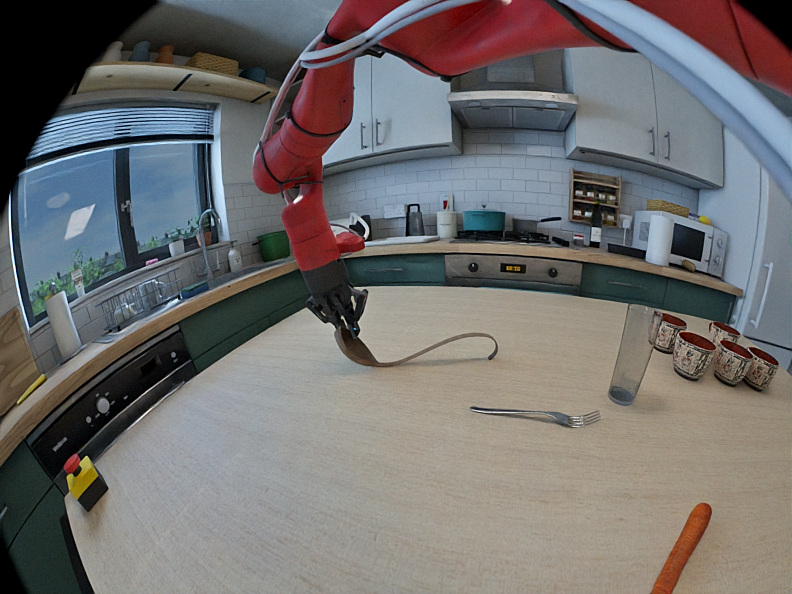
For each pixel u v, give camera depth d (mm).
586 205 1314
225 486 277
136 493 226
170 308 576
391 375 510
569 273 1062
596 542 222
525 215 1477
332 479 305
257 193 1241
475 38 75
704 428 336
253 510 254
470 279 1178
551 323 727
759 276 709
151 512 210
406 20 55
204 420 390
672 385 449
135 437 326
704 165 769
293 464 322
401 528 253
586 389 453
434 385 478
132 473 254
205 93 563
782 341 783
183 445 330
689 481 260
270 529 237
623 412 393
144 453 297
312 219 337
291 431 377
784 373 463
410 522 260
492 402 432
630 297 1074
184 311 581
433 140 1099
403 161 1429
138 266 712
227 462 313
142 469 267
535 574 204
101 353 324
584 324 725
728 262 916
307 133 188
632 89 685
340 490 292
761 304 730
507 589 195
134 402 447
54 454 173
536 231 1367
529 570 208
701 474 264
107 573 106
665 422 362
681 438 327
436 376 503
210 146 848
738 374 399
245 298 858
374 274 1300
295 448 347
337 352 604
